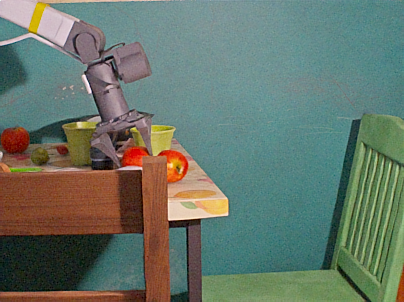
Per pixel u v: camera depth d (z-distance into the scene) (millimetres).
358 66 2338
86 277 2327
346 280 2133
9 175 1207
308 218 2389
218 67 2284
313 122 2346
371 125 2097
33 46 2206
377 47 2337
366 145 2162
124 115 1685
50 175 1209
